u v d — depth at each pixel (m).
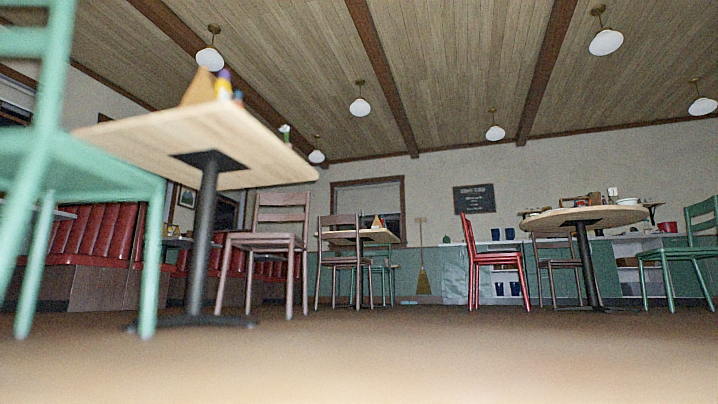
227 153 1.497
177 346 0.807
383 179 6.419
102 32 3.535
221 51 3.809
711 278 4.628
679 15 3.326
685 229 4.854
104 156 0.842
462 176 6.004
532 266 4.803
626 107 4.942
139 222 3.252
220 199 6.335
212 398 0.392
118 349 0.763
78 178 0.950
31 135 0.730
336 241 3.871
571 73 4.189
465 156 6.080
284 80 4.320
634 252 4.938
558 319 1.761
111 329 1.231
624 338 0.957
